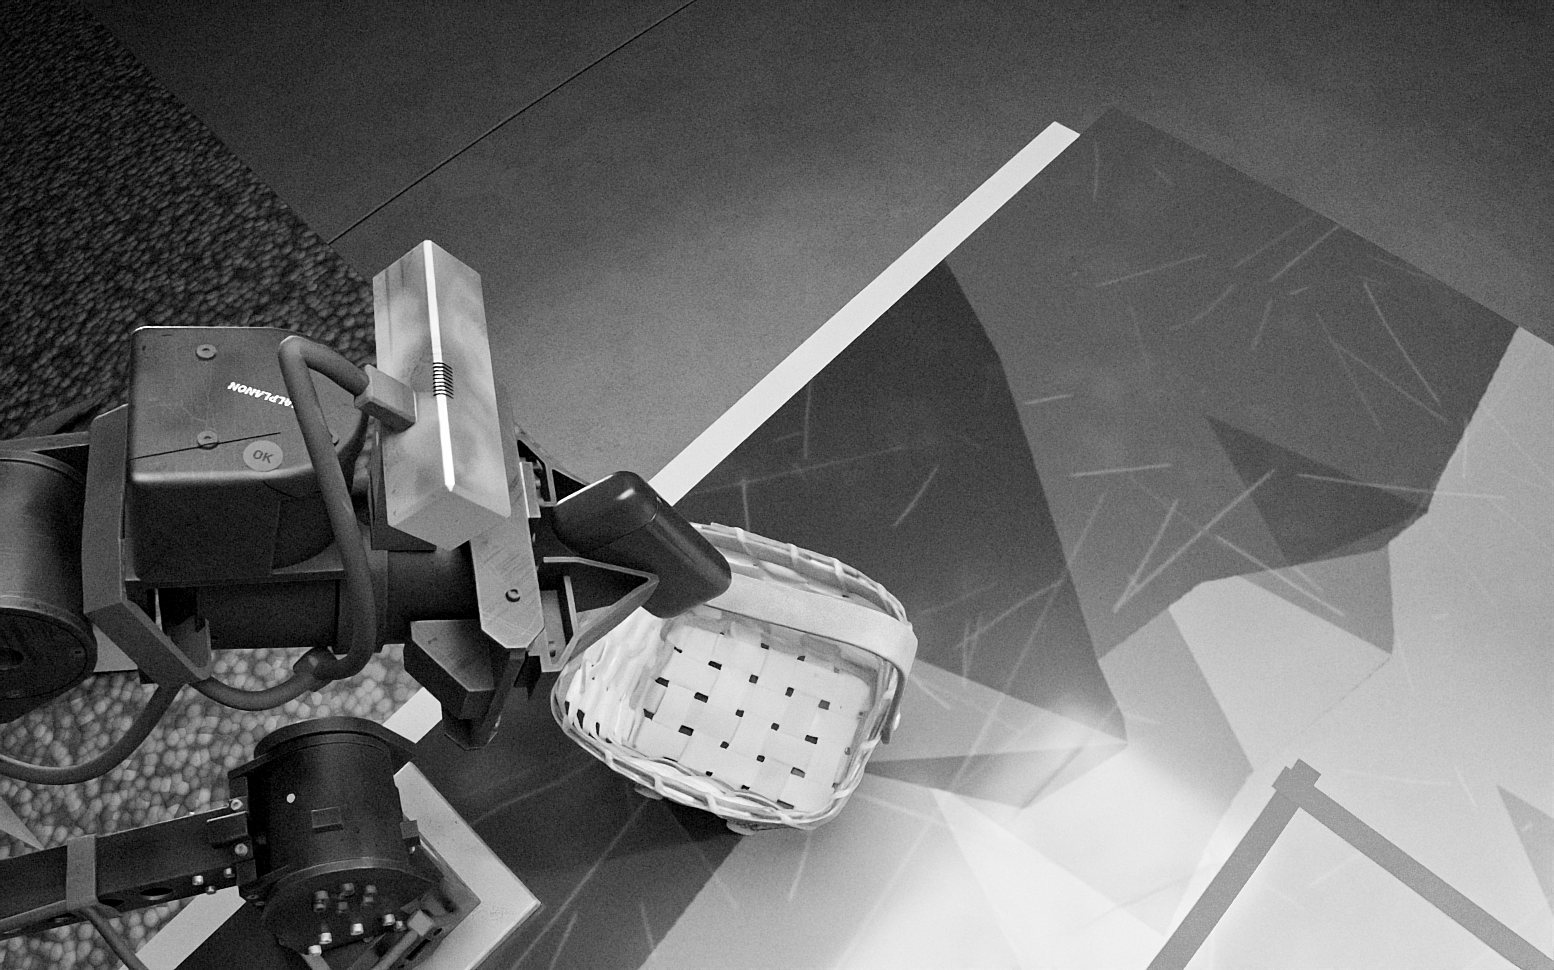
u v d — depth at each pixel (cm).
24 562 32.7
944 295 93.0
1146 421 84.7
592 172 228.4
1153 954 64.7
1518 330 85.9
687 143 230.3
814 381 89.6
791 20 249.6
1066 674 74.8
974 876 68.4
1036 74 232.4
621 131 234.4
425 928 59.2
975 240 96.0
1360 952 63.2
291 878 52.3
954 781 71.8
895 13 247.7
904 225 212.2
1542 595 73.8
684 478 86.3
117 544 33.2
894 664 52.8
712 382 196.7
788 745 73.8
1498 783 67.4
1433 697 71.0
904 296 93.4
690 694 76.1
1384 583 75.7
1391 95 221.3
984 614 77.7
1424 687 71.4
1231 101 223.5
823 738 73.9
